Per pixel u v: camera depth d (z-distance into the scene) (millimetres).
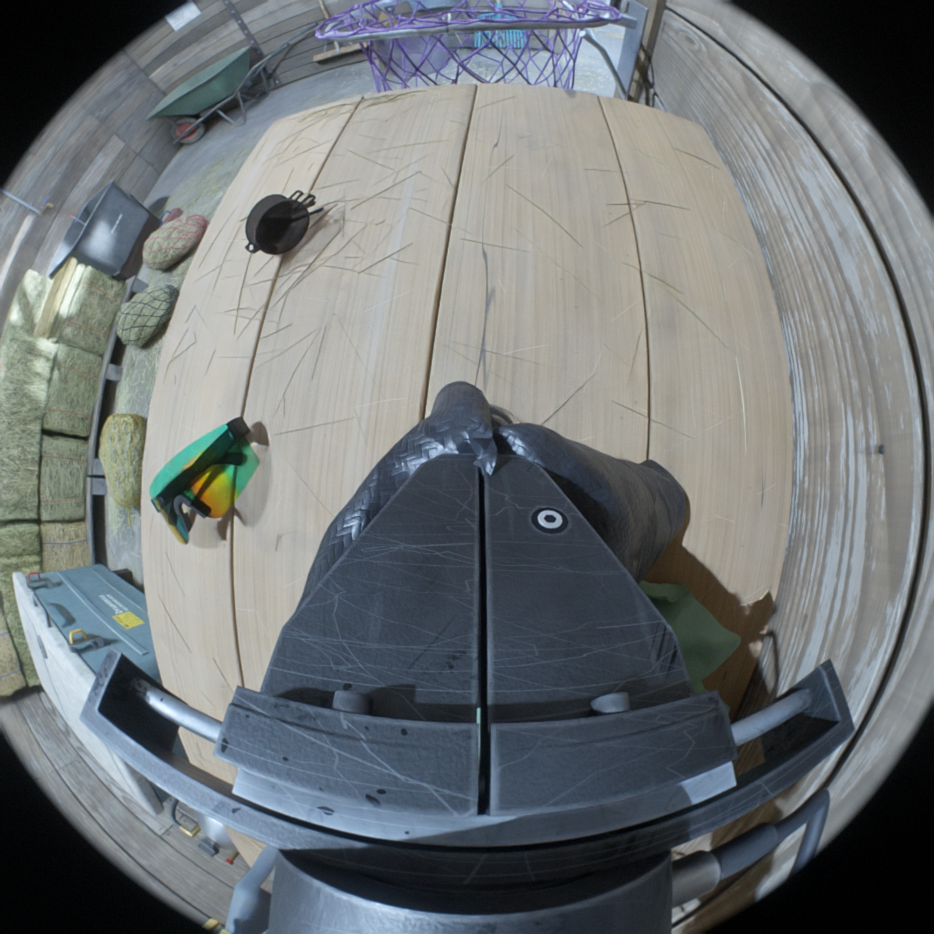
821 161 74
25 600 441
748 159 162
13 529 586
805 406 173
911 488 65
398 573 63
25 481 689
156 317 1134
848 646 90
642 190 209
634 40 209
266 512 224
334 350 226
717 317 198
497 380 212
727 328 196
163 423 243
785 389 188
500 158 224
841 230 90
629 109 215
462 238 221
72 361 950
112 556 1262
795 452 186
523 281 214
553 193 216
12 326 590
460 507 79
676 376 200
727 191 199
